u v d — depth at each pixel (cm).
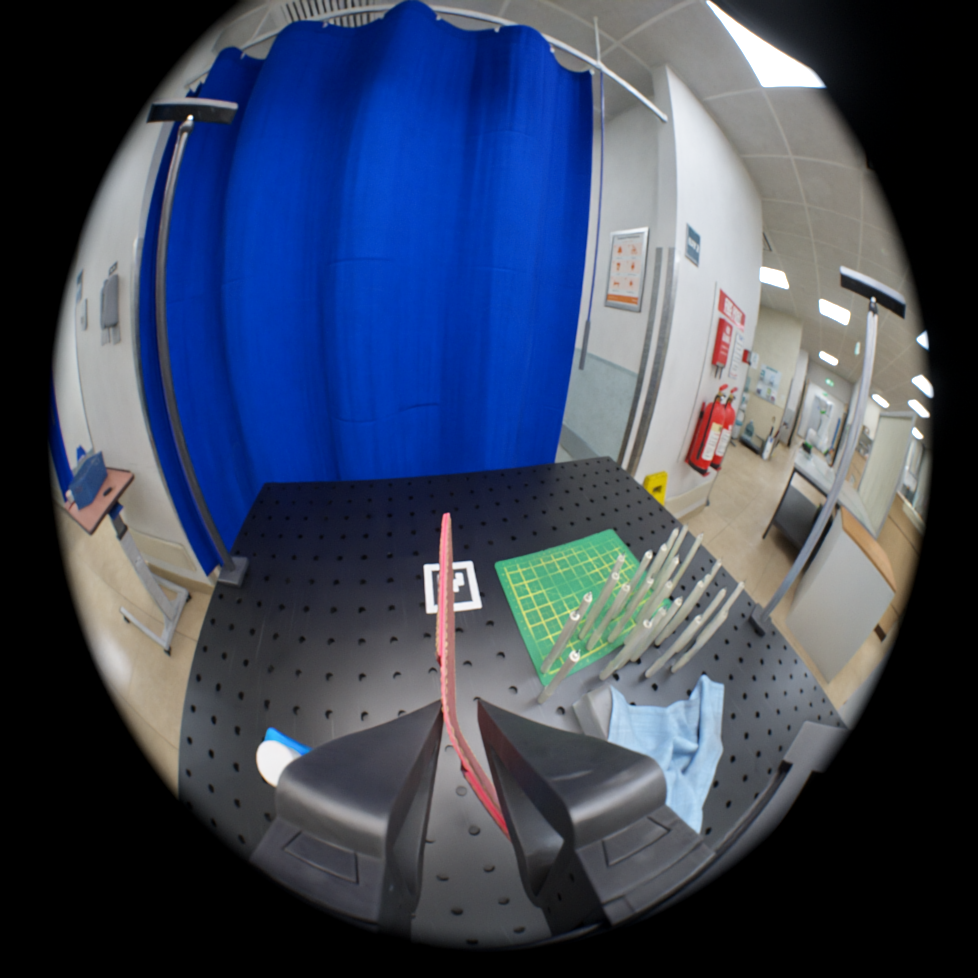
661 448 124.3
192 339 44.6
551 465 77.2
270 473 67.1
